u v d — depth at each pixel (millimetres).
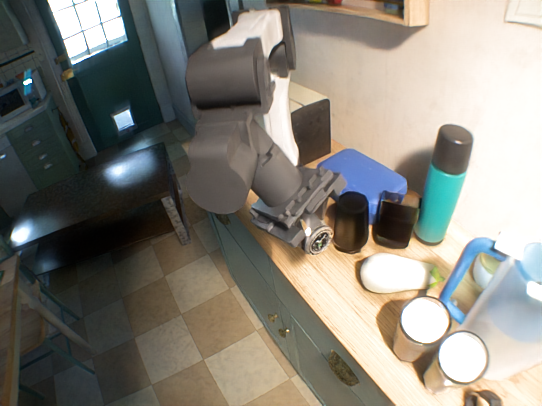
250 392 1215
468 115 523
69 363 1350
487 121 486
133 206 1612
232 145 257
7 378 602
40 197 1825
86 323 1550
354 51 726
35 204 1772
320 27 785
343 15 685
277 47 466
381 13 529
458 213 661
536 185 436
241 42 296
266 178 332
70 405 1168
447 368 336
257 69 268
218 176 259
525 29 343
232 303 1577
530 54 353
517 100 407
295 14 844
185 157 2706
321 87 930
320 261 632
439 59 519
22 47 2047
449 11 437
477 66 449
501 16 363
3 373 606
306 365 958
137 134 3255
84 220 1551
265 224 383
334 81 861
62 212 1642
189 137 2979
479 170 555
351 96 829
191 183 268
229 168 252
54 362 1352
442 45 494
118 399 1205
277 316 935
